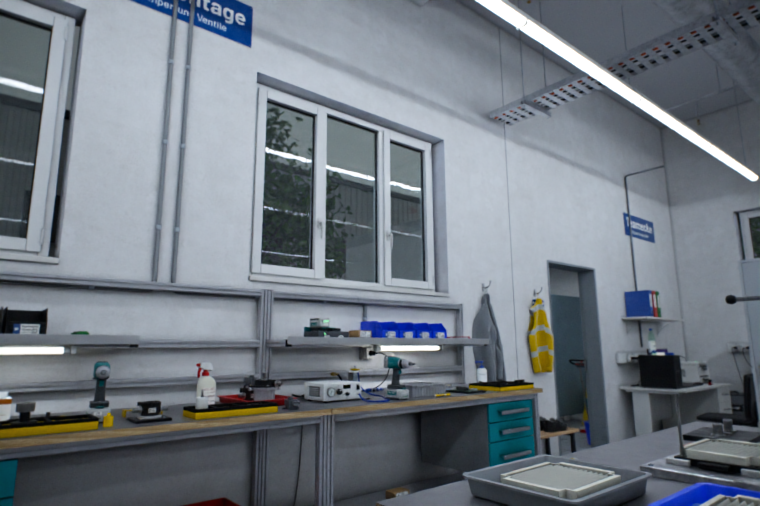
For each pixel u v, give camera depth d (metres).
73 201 2.571
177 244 2.849
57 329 2.449
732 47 4.409
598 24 5.297
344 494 3.331
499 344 4.397
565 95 4.418
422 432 3.676
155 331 2.731
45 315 2.220
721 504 0.820
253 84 3.340
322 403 2.674
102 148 2.695
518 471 1.028
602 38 5.538
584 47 5.703
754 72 4.811
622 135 6.920
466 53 4.901
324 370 3.370
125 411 2.170
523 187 5.195
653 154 7.523
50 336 2.155
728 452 1.142
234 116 3.218
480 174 4.765
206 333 2.905
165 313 2.778
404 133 4.363
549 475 1.010
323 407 2.494
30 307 2.393
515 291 4.850
